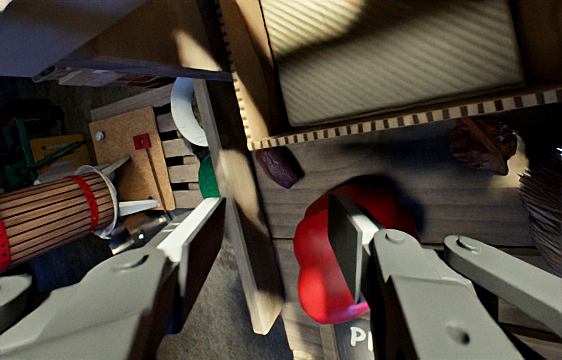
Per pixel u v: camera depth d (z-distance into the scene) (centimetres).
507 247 14.7
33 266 274.1
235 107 21.1
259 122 14.9
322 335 19.6
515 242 14.2
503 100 8.9
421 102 14.2
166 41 11.1
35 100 200.7
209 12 14.3
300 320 21.6
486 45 12.2
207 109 18.5
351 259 6.4
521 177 12.4
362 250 6.0
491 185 14.4
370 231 6.2
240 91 13.9
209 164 97.0
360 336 18.4
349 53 15.2
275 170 17.9
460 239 5.4
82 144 190.8
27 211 78.7
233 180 19.0
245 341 142.0
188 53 12.2
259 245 20.1
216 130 18.5
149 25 10.5
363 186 14.8
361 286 6.0
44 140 172.2
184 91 94.7
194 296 5.7
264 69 16.8
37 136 229.4
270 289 20.2
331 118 16.4
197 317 158.5
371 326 5.2
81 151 188.8
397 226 12.3
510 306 14.7
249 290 18.8
